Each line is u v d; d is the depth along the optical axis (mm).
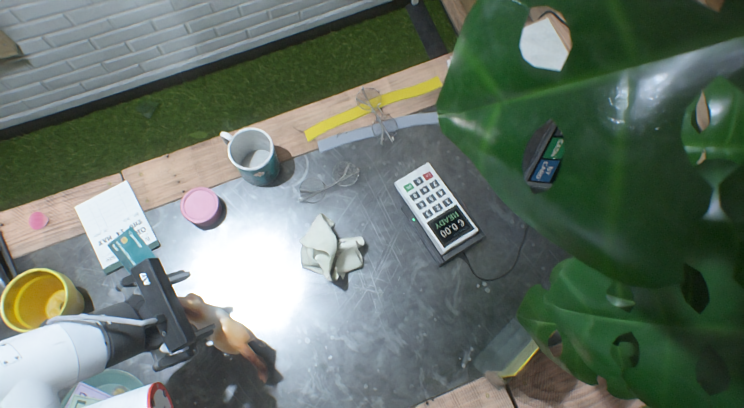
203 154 1081
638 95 269
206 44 2008
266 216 1045
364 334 984
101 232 1027
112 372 948
